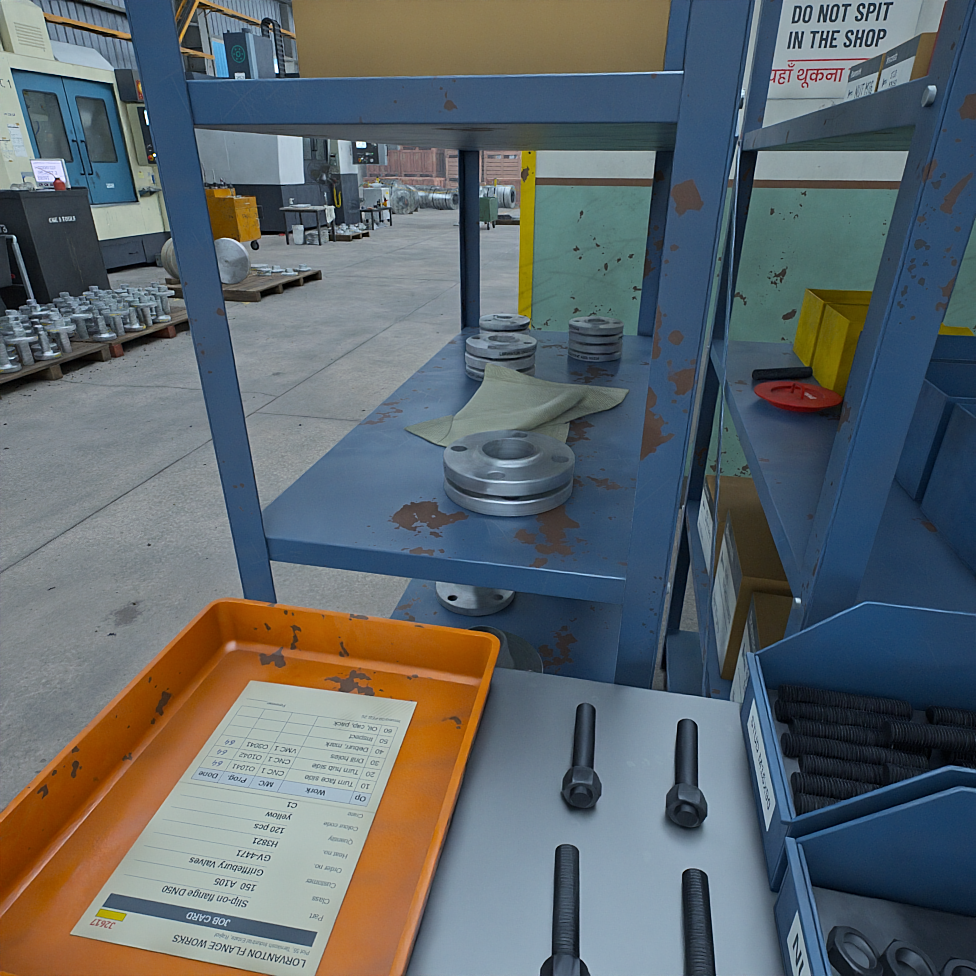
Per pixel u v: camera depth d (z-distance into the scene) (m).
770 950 0.376
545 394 1.078
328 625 0.577
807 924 0.327
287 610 0.581
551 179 2.248
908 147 0.973
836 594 0.567
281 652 0.595
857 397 0.502
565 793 0.455
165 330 5.205
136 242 8.464
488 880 0.412
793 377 1.177
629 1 0.484
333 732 0.512
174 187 0.528
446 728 0.518
